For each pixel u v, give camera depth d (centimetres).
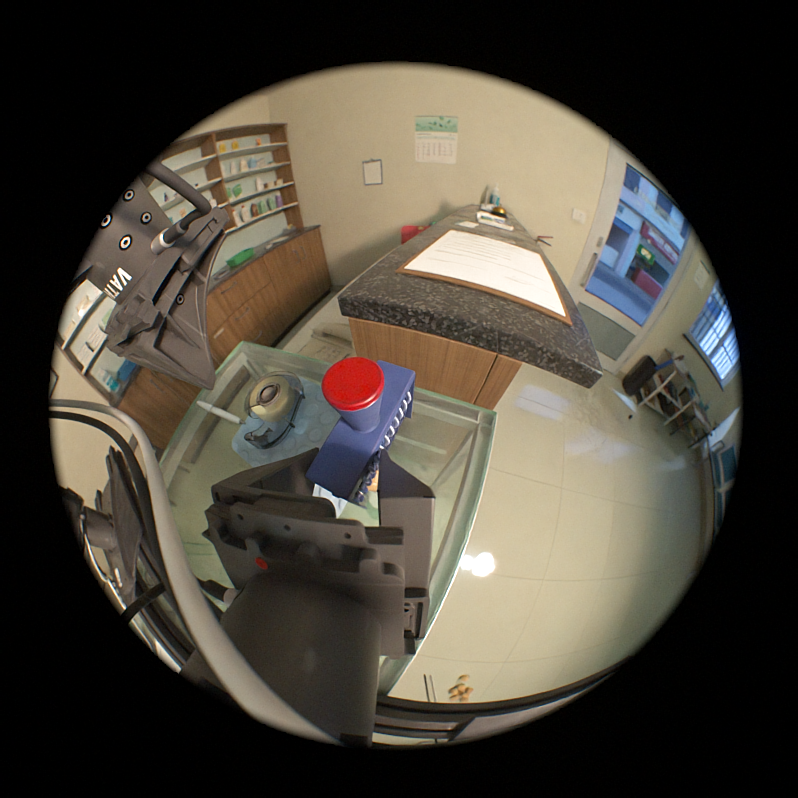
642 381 116.6
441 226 40.8
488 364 21.2
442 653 58.0
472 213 63.0
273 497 6.8
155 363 7.0
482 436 22.6
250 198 96.1
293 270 152.6
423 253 26.7
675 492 72.6
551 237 90.8
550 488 104.9
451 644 61.1
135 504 13.6
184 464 115.0
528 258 29.4
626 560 63.0
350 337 53.6
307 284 177.3
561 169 46.7
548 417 131.0
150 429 72.5
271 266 128.9
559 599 65.1
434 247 28.6
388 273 23.5
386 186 108.4
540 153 44.2
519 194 80.9
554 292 22.0
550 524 93.1
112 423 55.8
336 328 55.6
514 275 23.6
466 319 18.1
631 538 71.1
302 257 154.3
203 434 118.1
